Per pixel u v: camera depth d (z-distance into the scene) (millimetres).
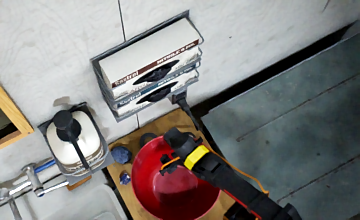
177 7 1195
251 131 1751
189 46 1218
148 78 1241
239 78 1887
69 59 1161
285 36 1733
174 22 1240
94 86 1347
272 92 1802
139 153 1627
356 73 1792
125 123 1711
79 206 1850
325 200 1633
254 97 1802
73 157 1318
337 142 1703
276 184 1672
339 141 1703
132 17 1135
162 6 1157
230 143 1746
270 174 1687
